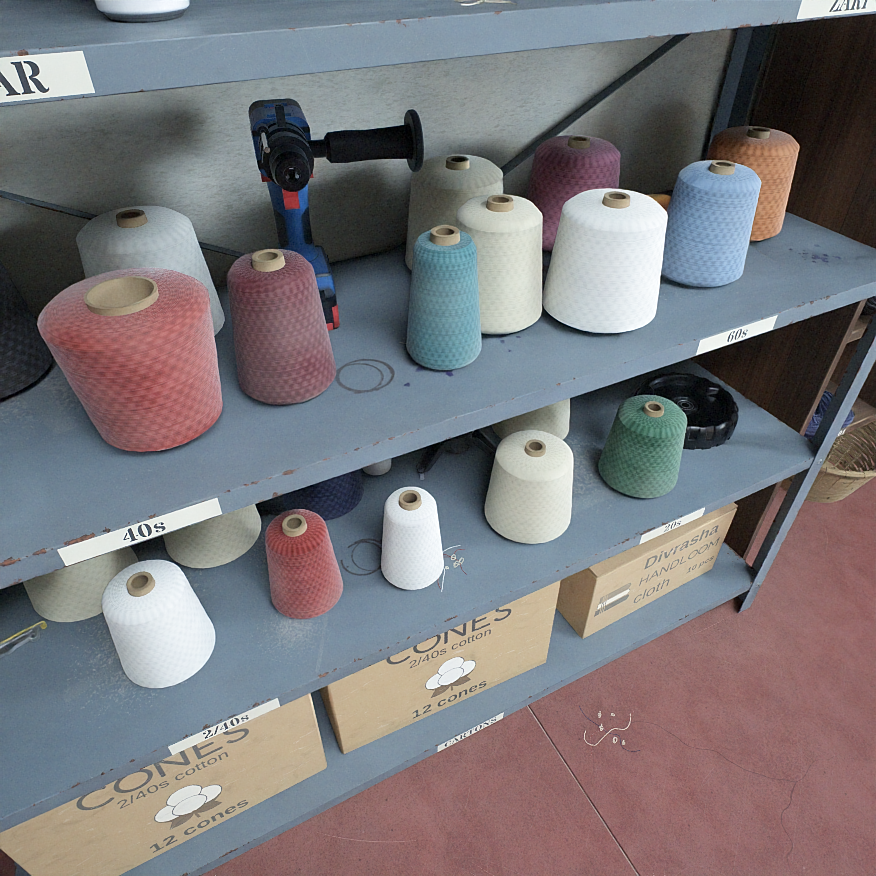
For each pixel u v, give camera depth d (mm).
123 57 431
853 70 1136
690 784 1340
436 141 1066
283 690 939
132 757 867
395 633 1010
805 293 1005
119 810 1004
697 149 1334
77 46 417
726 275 988
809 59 1196
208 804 1117
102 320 623
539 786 1337
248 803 1179
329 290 889
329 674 962
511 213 828
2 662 972
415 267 774
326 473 729
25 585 986
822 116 1205
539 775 1353
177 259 800
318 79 931
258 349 730
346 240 1093
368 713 1212
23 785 840
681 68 1203
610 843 1258
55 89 424
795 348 1398
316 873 1219
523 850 1248
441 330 798
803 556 1792
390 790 1330
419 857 1239
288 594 983
